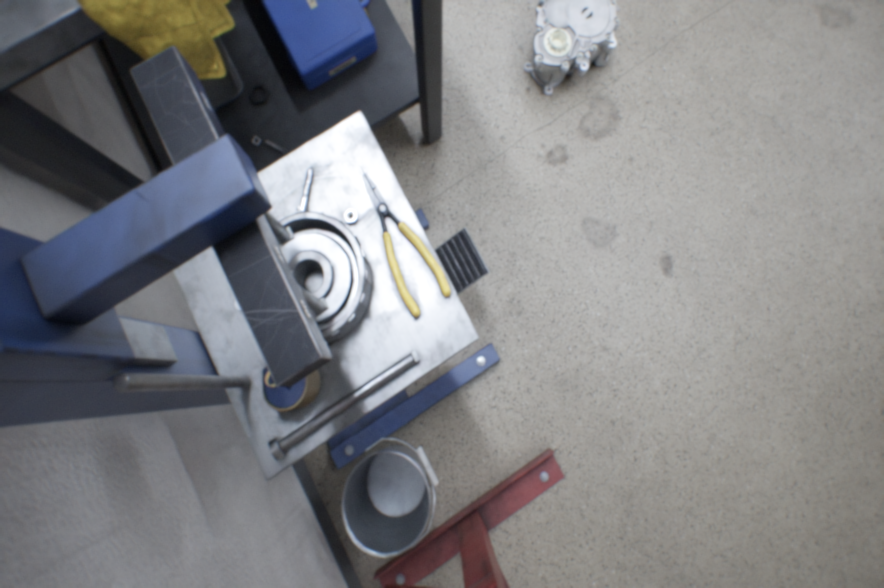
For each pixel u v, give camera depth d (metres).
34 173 0.801
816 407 1.394
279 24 1.257
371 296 0.674
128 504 0.644
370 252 0.683
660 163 1.488
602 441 1.374
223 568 0.773
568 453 1.368
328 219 0.628
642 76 1.526
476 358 1.366
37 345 0.312
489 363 1.365
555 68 1.407
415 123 1.496
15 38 0.547
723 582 1.327
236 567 0.808
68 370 0.354
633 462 1.367
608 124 1.503
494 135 1.494
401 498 1.344
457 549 1.325
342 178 0.697
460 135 1.492
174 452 0.798
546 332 1.414
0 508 0.478
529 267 1.439
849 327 1.426
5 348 0.287
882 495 1.363
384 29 1.341
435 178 1.473
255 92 1.311
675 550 1.337
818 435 1.383
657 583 1.325
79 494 0.576
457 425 1.375
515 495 1.346
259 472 1.060
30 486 0.521
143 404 0.556
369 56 1.329
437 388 1.354
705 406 1.391
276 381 0.362
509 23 1.545
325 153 0.701
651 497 1.355
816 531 1.348
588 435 1.376
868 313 1.433
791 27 1.555
